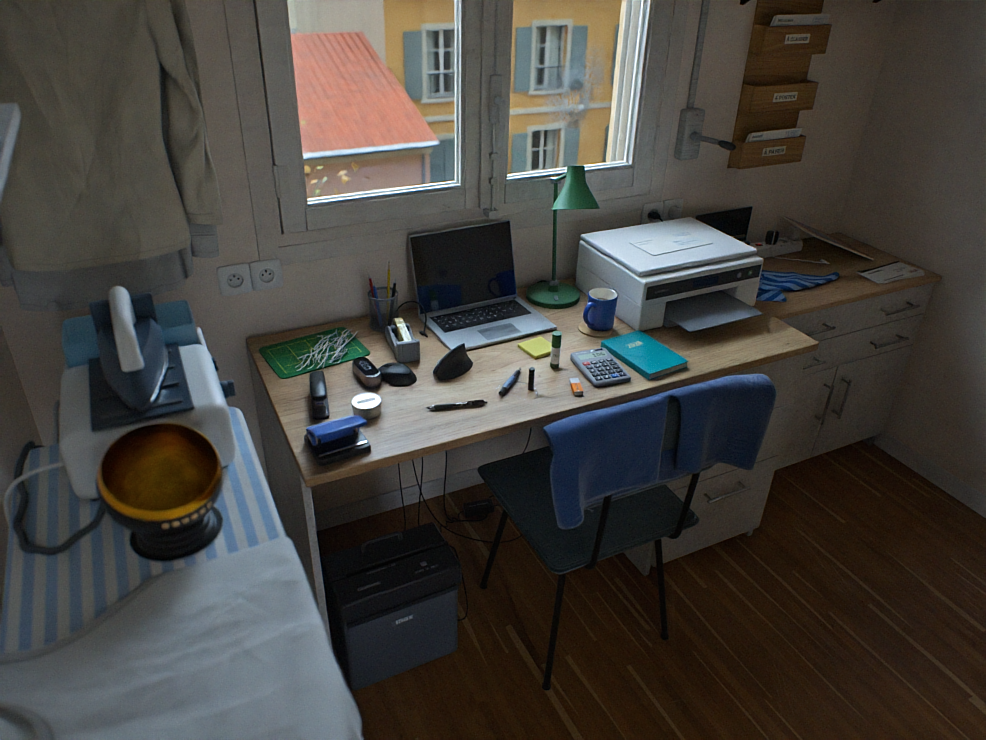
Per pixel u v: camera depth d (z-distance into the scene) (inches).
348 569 72.14
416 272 80.58
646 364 73.25
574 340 78.66
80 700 34.25
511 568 90.04
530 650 79.89
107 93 58.03
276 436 70.00
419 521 96.76
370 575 71.54
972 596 87.43
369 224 78.66
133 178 60.88
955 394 100.04
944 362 100.55
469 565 90.32
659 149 90.26
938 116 94.25
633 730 72.09
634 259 80.81
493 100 76.27
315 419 65.14
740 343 78.85
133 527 40.29
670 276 78.91
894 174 101.47
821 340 93.55
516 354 75.85
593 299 78.49
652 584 88.27
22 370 70.19
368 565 72.75
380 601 70.12
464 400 68.38
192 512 41.00
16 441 63.07
